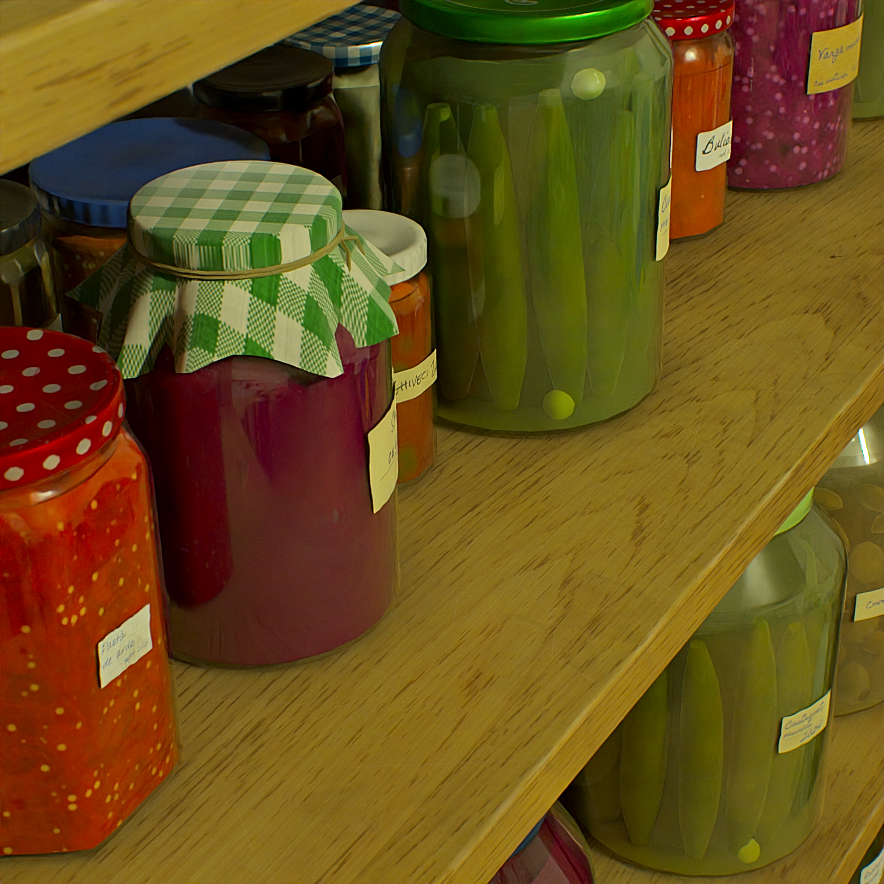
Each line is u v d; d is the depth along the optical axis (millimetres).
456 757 627
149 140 837
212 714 649
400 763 625
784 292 930
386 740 635
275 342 609
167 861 586
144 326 614
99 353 569
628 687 675
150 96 365
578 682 661
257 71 891
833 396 837
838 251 971
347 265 627
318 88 876
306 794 612
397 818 601
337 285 624
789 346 879
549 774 630
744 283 940
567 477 781
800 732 997
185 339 605
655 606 700
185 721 646
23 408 544
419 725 642
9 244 727
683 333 893
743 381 851
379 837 594
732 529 744
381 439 654
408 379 749
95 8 346
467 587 713
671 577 716
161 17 362
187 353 603
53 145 345
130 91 360
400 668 670
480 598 707
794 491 791
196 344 602
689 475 781
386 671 668
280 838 594
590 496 768
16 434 530
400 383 748
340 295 625
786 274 948
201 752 632
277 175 648
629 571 720
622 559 727
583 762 654
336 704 653
